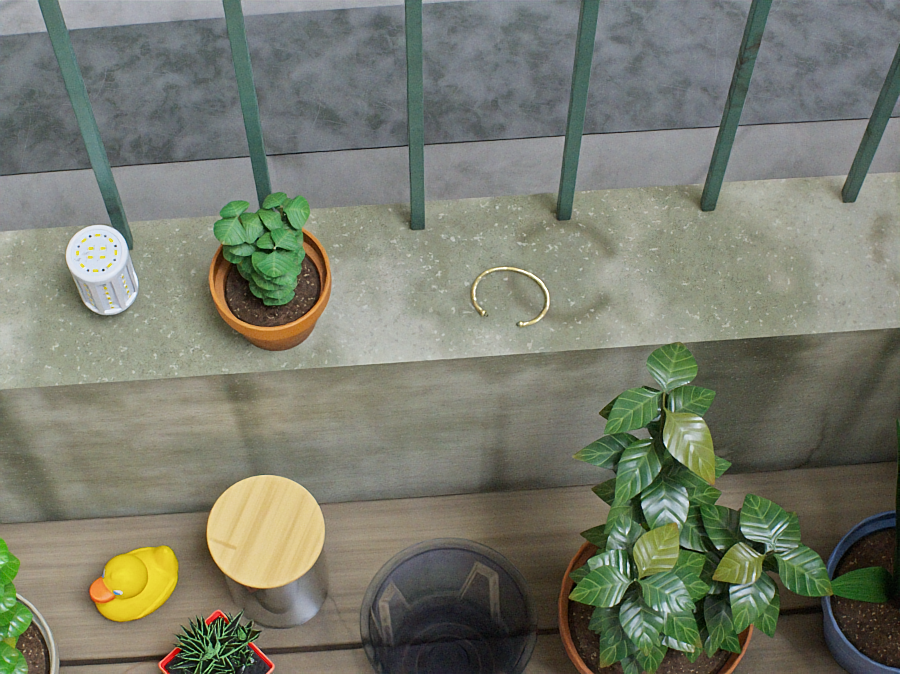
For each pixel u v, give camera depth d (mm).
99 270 1682
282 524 1894
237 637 1953
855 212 1825
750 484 2097
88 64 3077
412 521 2081
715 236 1815
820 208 1826
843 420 2006
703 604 1745
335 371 1778
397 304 1789
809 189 1833
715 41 3096
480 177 3012
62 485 2009
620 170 3018
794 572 1642
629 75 3073
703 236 1815
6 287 1793
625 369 1827
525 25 3104
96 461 1950
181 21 3105
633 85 3067
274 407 1849
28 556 2064
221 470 2001
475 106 3051
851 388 1921
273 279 1636
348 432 1926
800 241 1814
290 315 1718
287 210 1626
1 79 3067
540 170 3017
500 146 3031
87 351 1771
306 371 1773
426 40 3093
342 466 2016
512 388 1850
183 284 1795
